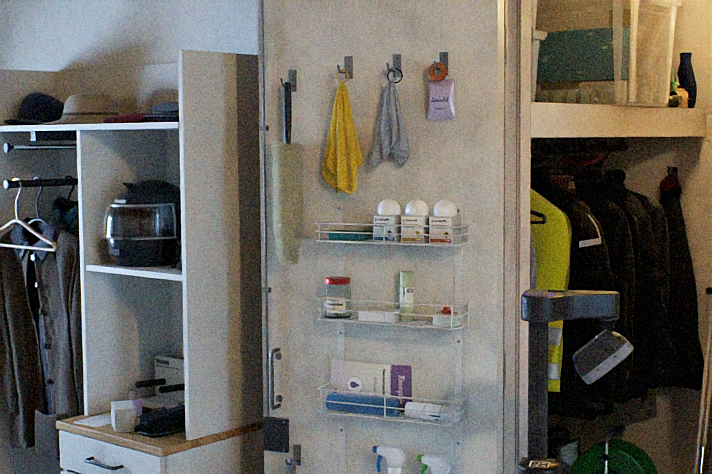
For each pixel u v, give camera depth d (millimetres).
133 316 3708
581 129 3238
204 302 3295
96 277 3588
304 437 3166
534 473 2186
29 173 4075
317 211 3092
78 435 3455
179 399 3688
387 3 2957
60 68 4146
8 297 3865
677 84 3781
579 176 3814
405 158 2927
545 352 2278
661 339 3597
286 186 3047
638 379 3669
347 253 3064
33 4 4227
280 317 3168
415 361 3003
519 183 2978
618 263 3515
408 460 3034
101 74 3974
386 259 3016
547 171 3465
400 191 2983
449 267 2941
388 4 2956
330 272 3090
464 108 2889
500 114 2873
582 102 3337
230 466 3407
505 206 2952
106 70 3954
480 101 2869
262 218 3168
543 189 3434
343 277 3035
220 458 3374
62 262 3650
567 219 3291
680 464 4043
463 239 2918
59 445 3671
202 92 3250
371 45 2985
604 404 3363
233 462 3416
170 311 3821
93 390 3600
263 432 3204
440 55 2902
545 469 2189
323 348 3118
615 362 2301
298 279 3134
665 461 4080
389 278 3016
